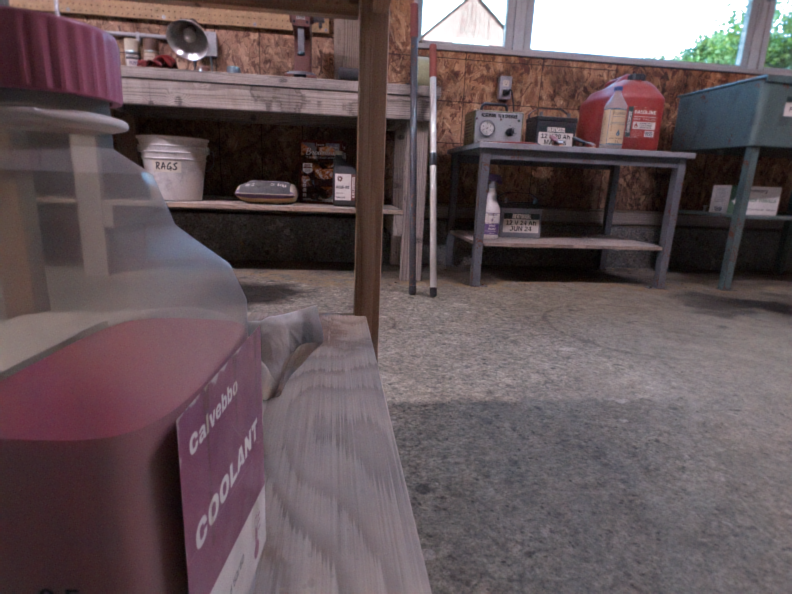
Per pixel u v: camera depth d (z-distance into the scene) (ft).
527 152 6.376
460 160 7.943
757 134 6.605
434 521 2.036
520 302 5.925
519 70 8.211
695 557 1.896
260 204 6.656
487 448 2.616
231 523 0.590
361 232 2.320
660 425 2.955
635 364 3.975
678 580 1.780
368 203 2.291
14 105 0.350
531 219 7.352
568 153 6.445
